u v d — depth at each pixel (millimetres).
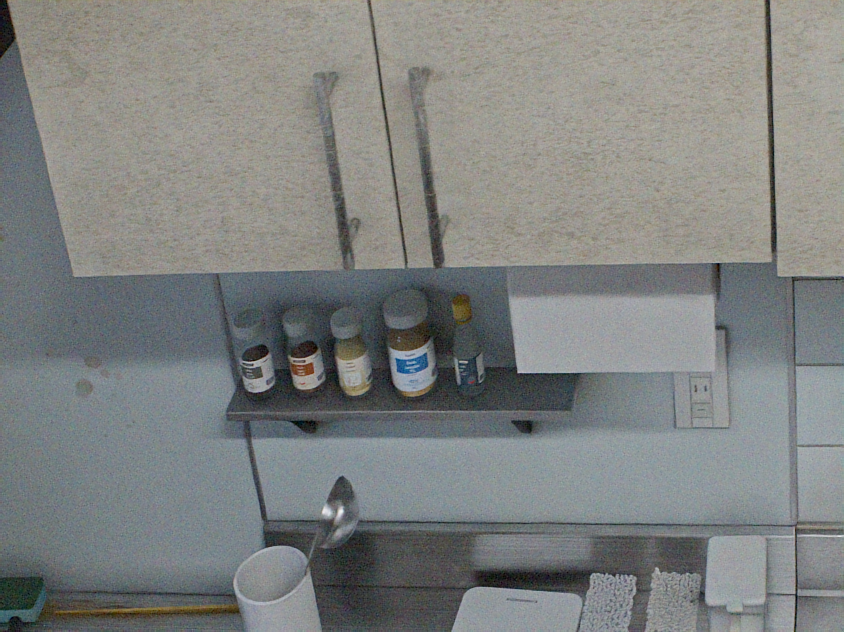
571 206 1610
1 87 2037
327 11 1544
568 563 2255
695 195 1584
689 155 1564
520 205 1617
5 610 2395
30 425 2298
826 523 2182
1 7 1676
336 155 1573
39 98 1634
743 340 2064
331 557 2311
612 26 1511
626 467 2186
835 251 1594
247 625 2128
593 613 2174
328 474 2264
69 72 1615
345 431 2224
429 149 1556
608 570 2251
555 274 1772
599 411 2148
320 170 1630
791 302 2026
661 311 1773
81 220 1699
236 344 2179
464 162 1603
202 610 2375
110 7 1573
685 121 1548
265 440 2251
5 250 2158
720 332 2056
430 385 2103
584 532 2228
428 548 2278
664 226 1606
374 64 1565
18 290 2187
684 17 1497
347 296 2117
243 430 2248
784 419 2113
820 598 2215
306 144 1618
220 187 1656
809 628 2177
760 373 2084
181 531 2353
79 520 2372
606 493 2211
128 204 1681
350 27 1549
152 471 2307
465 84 1561
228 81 1595
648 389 2121
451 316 2109
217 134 1626
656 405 2131
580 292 1777
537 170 1596
